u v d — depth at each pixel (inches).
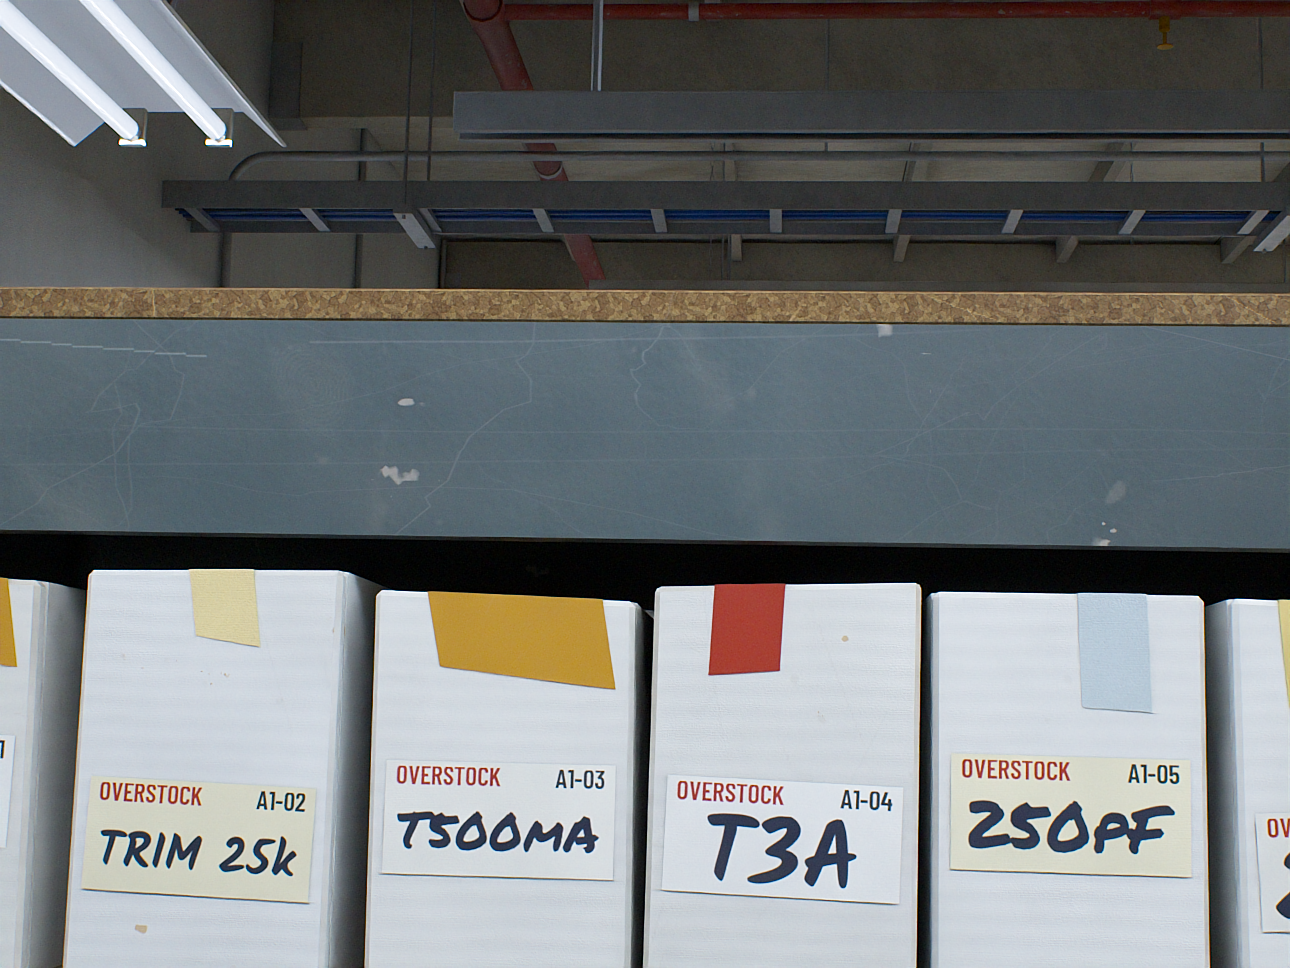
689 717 19.91
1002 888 19.55
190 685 20.35
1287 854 19.29
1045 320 20.39
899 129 73.46
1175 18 147.50
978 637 19.91
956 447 20.24
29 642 20.50
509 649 20.26
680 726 19.91
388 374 20.77
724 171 223.53
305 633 20.35
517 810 20.02
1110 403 20.19
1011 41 187.84
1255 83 185.59
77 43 89.17
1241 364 20.15
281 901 19.98
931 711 20.12
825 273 284.00
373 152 176.21
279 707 20.26
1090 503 20.07
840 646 19.90
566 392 20.61
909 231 162.80
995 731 19.77
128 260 151.88
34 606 20.57
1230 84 185.75
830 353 20.47
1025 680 19.82
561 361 20.66
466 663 20.27
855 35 189.01
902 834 19.60
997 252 282.64
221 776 20.20
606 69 190.30
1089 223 161.83
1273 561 31.40
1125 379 20.22
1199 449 20.06
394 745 20.22
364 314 20.92
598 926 19.82
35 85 91.62
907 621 19.89
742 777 19.79
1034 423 20.22
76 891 20.14
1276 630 19.62
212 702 20.31
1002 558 31.72
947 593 20.04
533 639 20.26
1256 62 185.87
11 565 30.04
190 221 167.49
